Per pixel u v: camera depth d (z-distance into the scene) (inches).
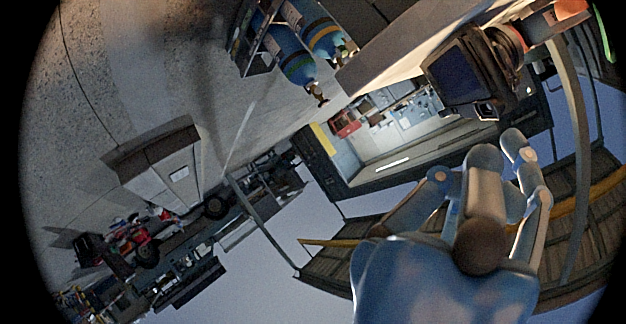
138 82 20.72
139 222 75.42
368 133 257.93
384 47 4.92
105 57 10.64
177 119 41.02
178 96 33.85
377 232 3.57
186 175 69.86
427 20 3.73
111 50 10.91
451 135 167.93
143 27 13.25
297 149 215.66
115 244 68.87
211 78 37.64
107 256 33.71
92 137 17.09
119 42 11.33
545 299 19.83
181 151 46.37
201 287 162.41
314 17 19.92
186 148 47.29
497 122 83.46
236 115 67.44
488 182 2.09
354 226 220.15
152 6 11.63
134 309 144.22
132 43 13.68
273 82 62.28
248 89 55.45
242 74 31.89
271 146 186.60
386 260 2.00
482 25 5.36
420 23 3.90
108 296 110.11
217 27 24.95
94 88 11.93
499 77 3.94
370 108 238.00
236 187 164.37
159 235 199.40
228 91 48.42
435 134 197.77
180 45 22.36
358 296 2.17
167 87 28.54
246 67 30.14
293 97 91.19
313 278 154.60
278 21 23.36
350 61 5.86
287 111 108.07
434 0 3.28
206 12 20.14
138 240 87.94
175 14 16.07
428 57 6.76
